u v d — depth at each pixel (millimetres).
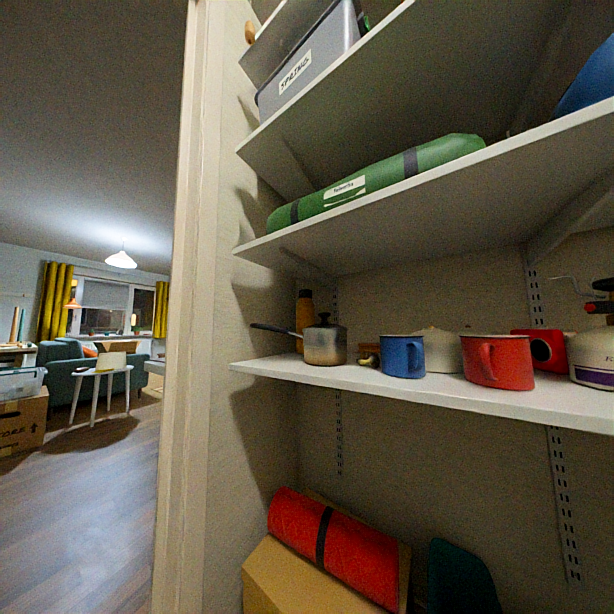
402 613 417
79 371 1834
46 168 1807
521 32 359
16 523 875
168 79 1183
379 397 683
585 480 429
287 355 678
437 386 294
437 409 588
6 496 1022
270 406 734
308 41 504
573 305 459
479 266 560
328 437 779
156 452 1377
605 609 403
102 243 3339
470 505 530
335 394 764
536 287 486
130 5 913
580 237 461
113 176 1911
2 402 1388
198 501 479
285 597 444
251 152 593
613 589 400
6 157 1688
